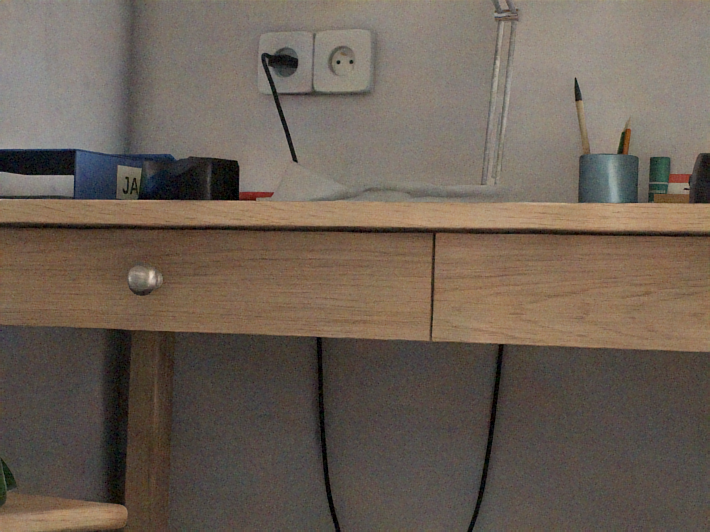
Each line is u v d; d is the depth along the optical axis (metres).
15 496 1.868
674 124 2.468
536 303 1.867
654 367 2.468
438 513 2.583
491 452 2.555
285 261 1.981
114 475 2.787
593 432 2.498
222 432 2.723
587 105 2.517
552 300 1.860
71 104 2.671
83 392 2.712
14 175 2.556
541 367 2.530
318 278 1.965
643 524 2.466
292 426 2.678
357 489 2.633
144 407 2.661
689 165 2.458
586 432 2.502
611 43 2.507
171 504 2.753
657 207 1.780
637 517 2.470
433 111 2.607
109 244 2.069
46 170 2.377
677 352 2.456
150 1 2.797
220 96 2.744
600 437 2.494
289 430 2.679
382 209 1.895
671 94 2.471
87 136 2.707
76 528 1.771
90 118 2.713
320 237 1.965
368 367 2.633
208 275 2.018
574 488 2.506
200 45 2.760
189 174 2.086
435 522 2.584
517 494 2.538
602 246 1.841
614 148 2.500
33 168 2.351
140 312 2.050
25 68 2.573
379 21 2.645
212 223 1.973
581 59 2.523
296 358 2.679
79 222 2.040
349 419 2.642
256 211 1.953
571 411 2.511
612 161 2.388
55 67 2.635
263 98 2.715
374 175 2.640
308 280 1.969
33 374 2.604
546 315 1.862
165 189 2.109
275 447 2.687
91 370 2.728
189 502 2.741
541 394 2.529
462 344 2.578
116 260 2.065
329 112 2.672
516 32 2.562
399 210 1.887
